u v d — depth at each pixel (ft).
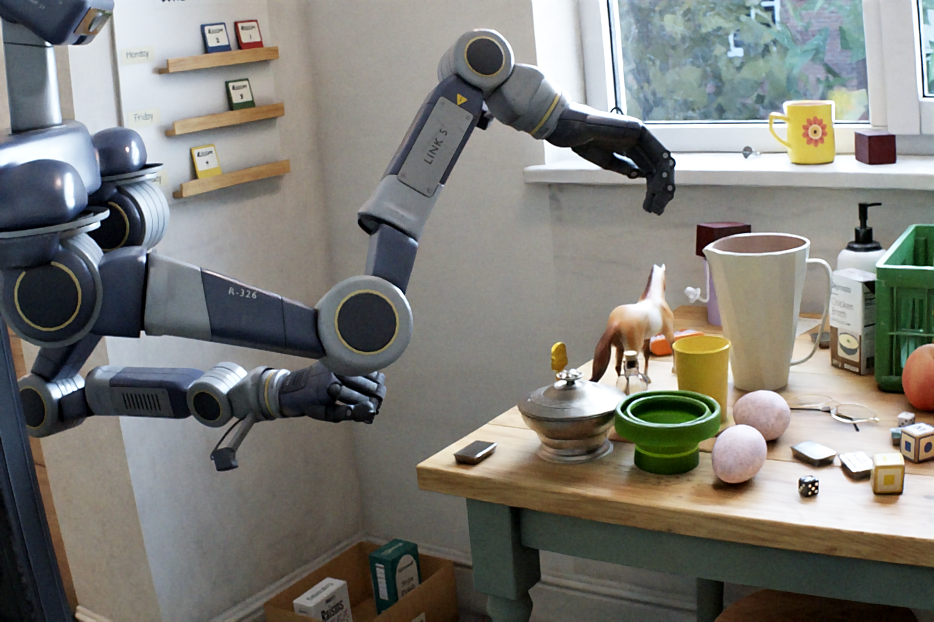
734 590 6.704
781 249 4.924
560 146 3.917
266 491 7.502
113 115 6.292
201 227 6.930
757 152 6.388
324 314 3.426
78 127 3.896
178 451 6.830
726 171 6.031
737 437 3.813
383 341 3.451
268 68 7.288
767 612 4.712
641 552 4.062
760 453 3.804
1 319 4.199
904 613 4.480
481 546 4.407
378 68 7.371
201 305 3.355
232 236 7.159
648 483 3.963
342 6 7.427
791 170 5.820
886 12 5.879
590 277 6.819
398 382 7.874
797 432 4.272
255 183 7.254
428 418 7.793
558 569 7.448
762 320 4.666
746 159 6.360
